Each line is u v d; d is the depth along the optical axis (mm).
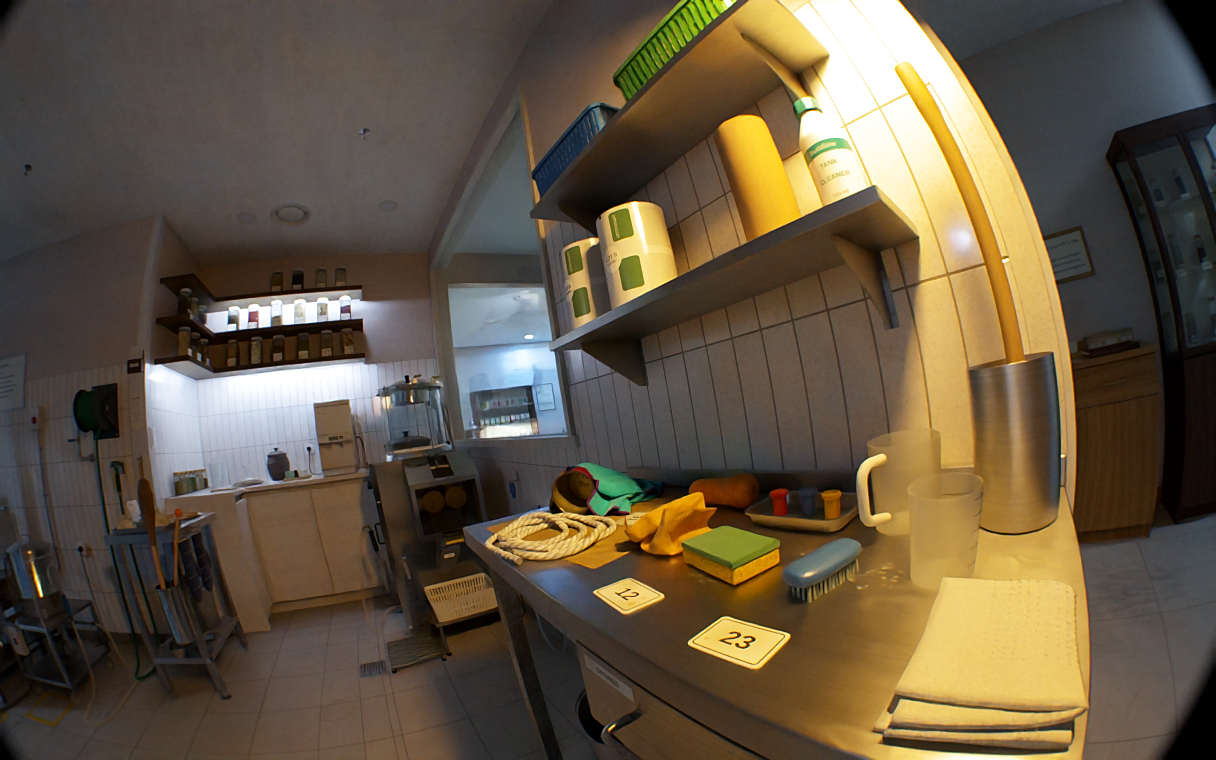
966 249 343
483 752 883
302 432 2533
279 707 930
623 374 918
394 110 1536
